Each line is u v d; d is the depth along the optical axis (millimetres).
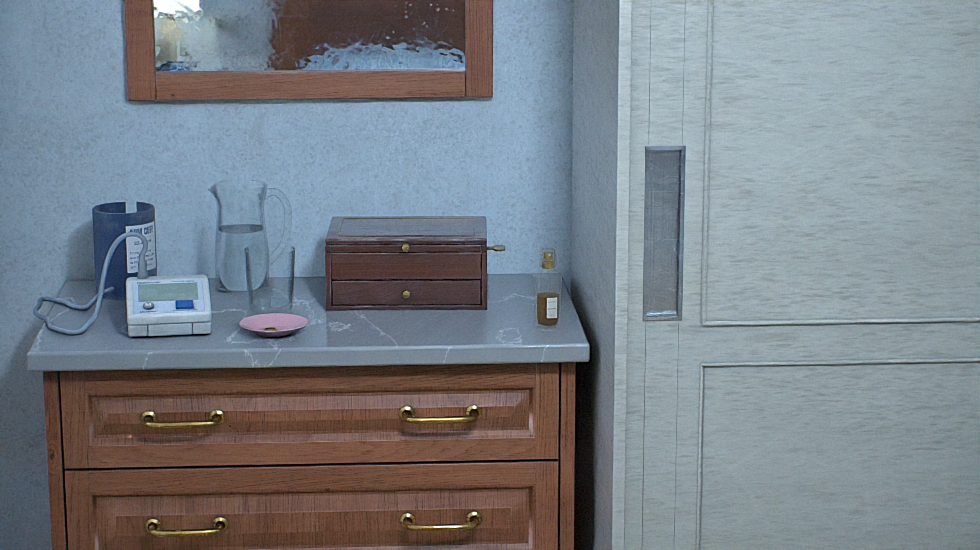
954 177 3075
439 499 3308
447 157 3621
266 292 3526
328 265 3396
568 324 3332
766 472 3161
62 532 3281
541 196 3646
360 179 3620
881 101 3043
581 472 3539
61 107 3562
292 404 3258
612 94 3031
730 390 3129
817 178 3063
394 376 3253
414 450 3282
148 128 3579
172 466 3278
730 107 3032
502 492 3314
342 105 3589
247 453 3267
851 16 3013
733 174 3055
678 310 3095
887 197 3076
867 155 3060
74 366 3186
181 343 3226
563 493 3316
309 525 3301
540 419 3283
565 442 3297
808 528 3185
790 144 3050
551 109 3612
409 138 3609
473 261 3397
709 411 3134
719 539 3181
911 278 3106
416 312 3402
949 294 3115
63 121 3567
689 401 3129
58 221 3605
